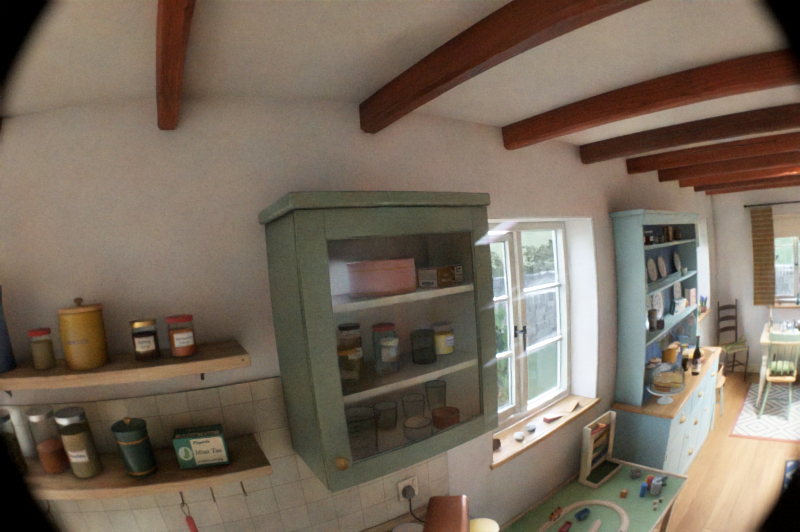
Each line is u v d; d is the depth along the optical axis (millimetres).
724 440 2470
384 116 1177
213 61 815
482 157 1610
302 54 883
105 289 848
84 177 808
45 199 733
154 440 882
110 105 840
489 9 739
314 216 873
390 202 960
